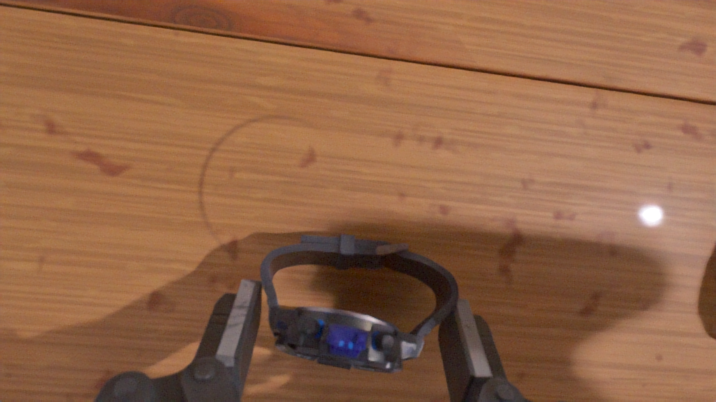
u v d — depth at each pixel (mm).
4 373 172
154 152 178
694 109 203
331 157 185
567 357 196
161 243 178
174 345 178
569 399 196
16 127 172
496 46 193
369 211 187
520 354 194
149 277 177
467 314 160
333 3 185
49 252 174
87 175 175
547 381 195
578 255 197
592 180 197
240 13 181
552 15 195
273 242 183
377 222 187
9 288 172
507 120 193
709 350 203
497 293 193
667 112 201
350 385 186
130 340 177
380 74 187
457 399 146
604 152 198
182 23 179
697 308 203
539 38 195
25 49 173
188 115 179
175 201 179
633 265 199
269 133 182
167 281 178
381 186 187
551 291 195
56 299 174
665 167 201
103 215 176
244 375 145
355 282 186
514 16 194
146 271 177
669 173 201
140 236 177
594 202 197
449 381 157
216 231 180
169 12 178
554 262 195
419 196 189
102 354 176
